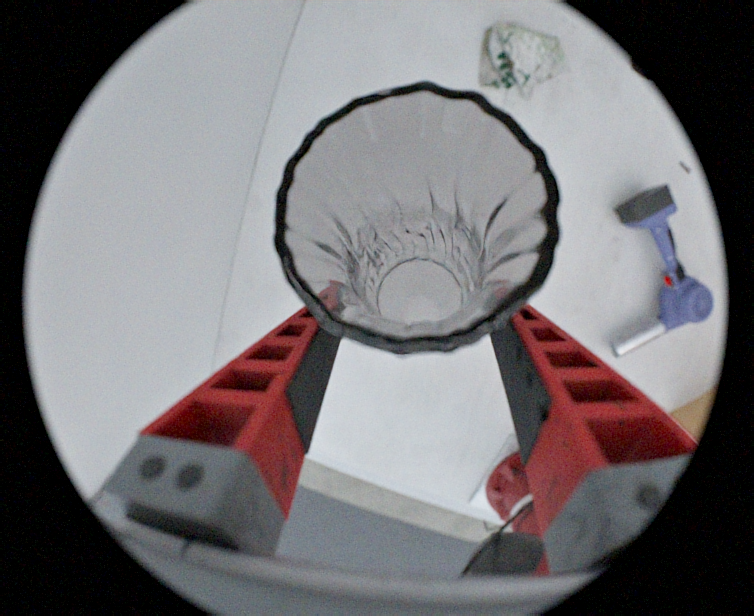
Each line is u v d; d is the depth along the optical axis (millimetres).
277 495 59
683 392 550
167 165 365
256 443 52
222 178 486
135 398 449
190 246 470
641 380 558
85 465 361
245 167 536
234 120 456
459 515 1596
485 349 586
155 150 337
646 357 546
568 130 479
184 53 311
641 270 513
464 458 649
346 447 681
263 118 528
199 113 380
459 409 623
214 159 448
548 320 82
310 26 491
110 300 349
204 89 370
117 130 276
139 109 291
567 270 532
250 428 54
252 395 62
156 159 344
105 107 248
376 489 1621
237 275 619
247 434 52
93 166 266
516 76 446
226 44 367
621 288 525
